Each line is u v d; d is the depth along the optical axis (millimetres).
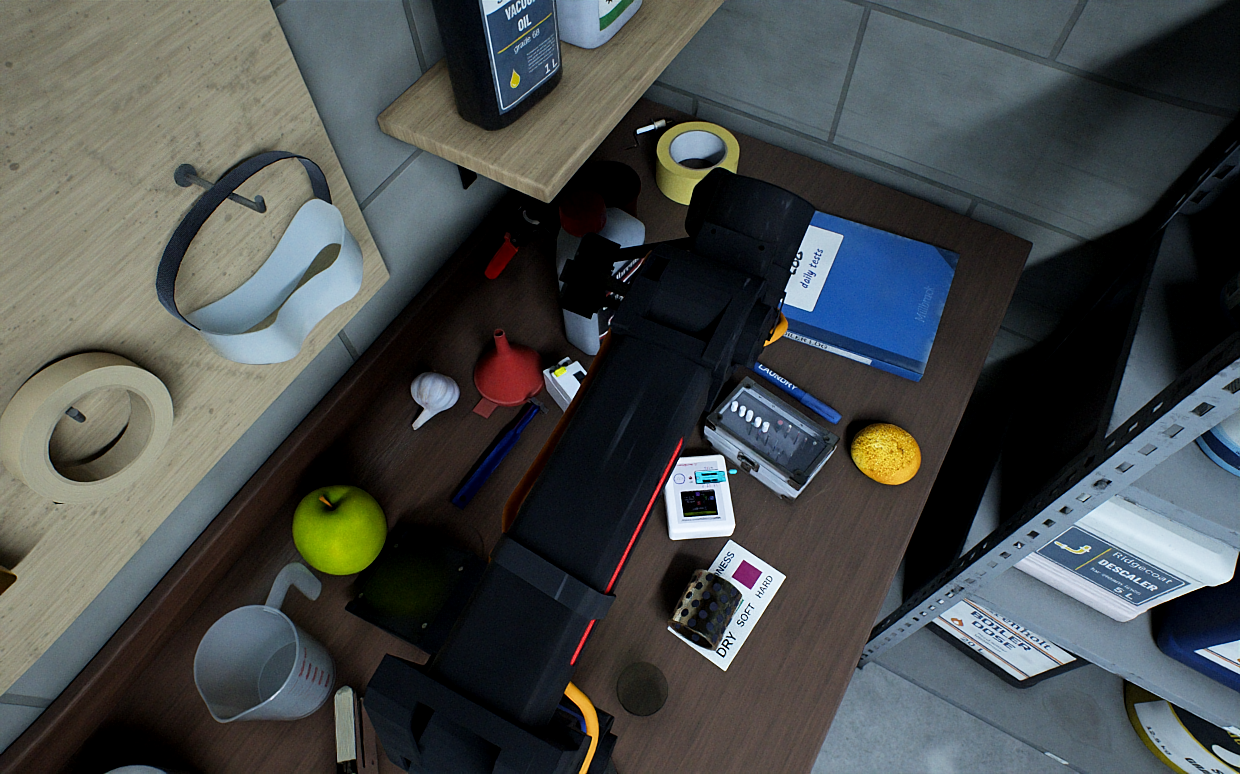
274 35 560
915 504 831
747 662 751
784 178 1084
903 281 966
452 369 932
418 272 904
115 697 733
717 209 448
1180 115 832
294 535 747
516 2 623
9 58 422
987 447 1468
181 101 518
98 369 509
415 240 870
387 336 886
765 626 768
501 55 645
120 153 497
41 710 685
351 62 666
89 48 451
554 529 334
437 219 889
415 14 708
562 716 376
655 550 810
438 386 854
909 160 1065
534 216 1053
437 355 943
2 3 412
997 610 1081
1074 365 1198
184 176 544
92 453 585
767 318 394
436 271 937
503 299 986
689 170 1026
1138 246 961
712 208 453
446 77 750
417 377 869
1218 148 840
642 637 765
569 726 353
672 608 779
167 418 578
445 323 968
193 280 598
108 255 523
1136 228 962
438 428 891
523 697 305
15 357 496
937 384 907
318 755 716
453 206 906
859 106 1040
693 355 362
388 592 746
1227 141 830
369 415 902
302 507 748
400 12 690
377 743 721
